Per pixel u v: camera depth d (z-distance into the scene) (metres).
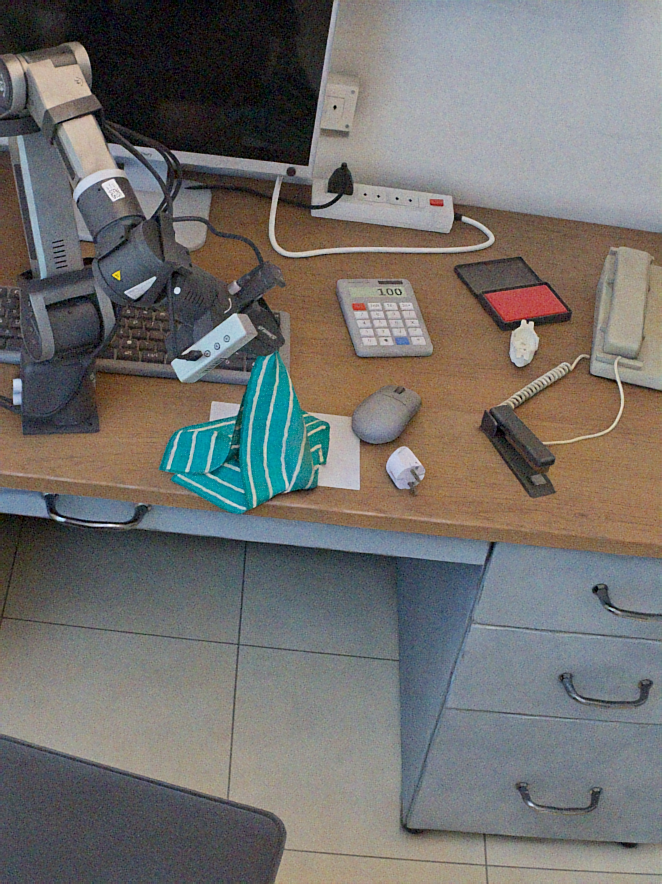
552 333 2.003
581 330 2.018
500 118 2.123
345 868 2.198
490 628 1.881
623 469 1.813
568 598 1.843
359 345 1.901
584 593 1.837
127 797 1.692
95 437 1.722
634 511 1.759
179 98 1.929
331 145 2.156
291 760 2.337
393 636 2.564
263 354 1.632
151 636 2.486
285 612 2.571
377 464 1.757
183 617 2.528
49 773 1.696
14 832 1.630
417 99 2.104
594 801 2.094
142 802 1.692
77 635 2.463
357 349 1.899
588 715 1.998
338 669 2.492
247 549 2.670
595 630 1.882
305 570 2.652
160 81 1.914
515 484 1.765
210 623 2.527
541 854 2.264
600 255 2.166
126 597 2.543
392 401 1.785
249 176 2.192
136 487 1.672
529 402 1.884
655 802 2.137
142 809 1.686
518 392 1.873
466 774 2.087
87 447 1.708
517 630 1.883
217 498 1.675
